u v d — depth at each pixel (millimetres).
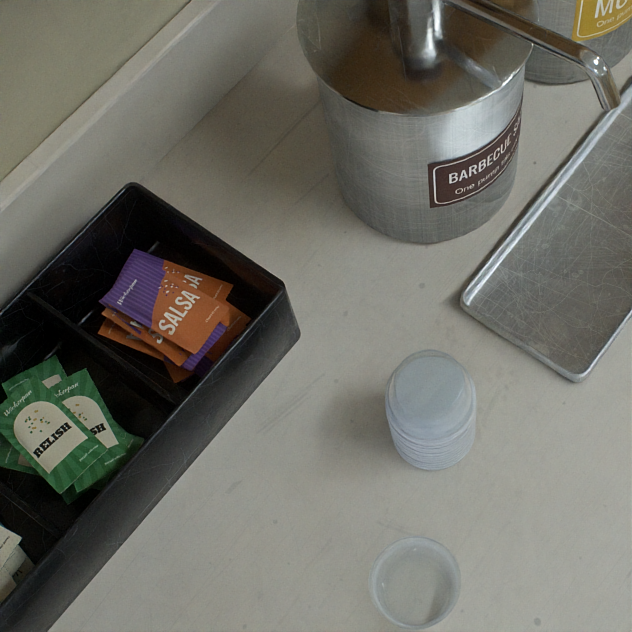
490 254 868
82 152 814
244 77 943
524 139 914
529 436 804
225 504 783
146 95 841
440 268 863
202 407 753
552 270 857
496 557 766
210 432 789
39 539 770
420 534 773
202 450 795
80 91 805
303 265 865
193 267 860
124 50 821
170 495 786
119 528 748
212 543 771
